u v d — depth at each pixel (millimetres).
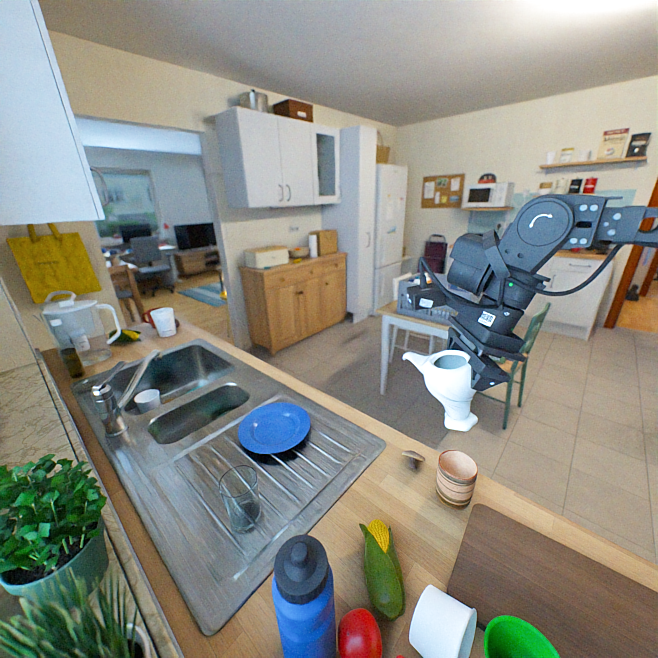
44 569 342
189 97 2306
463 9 1647
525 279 379
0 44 830
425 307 404
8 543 288
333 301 3596
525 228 346
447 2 1583
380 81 2627
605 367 2722
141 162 5680
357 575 505
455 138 3924
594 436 1963
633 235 304
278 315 2992
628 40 2053
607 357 2884
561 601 452
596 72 2592
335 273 3485
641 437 1943
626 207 303
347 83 2646
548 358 2902
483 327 401
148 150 5527
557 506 1535
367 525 581
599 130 3049
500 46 2076
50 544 304
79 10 1545
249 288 2963
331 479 683
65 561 346
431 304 402
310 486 668
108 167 5343
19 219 936
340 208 3430
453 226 4283
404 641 428
